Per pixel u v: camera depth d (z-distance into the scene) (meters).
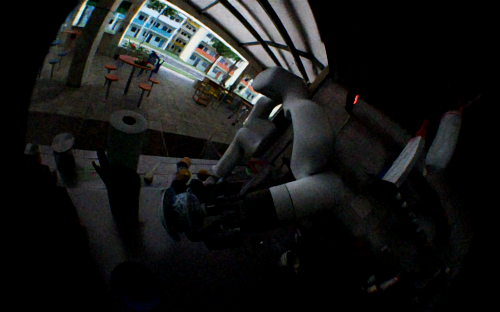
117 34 1.653
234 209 0.238
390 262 0.597
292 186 0.218
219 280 0.258
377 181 0.752
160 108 2.426
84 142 0.649
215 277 0.260
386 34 0.331
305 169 0.238
